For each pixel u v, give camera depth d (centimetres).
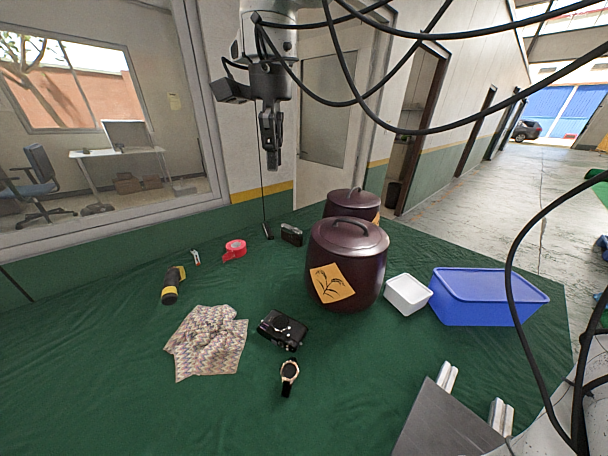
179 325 63.5
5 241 64.8
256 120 103.2
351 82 25.6
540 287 84.2
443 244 110.0
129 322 63.8
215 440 41.9
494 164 768.2
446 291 64.2
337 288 59.7
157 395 48.0
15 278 67.5
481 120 504.5
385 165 224.0
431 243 110.4
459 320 65.2
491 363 57.2
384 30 21.1
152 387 49.4
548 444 23.1
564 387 23.6
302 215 134.5
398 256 99.0
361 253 55.3
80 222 74.9
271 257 94.7
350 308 63.0
